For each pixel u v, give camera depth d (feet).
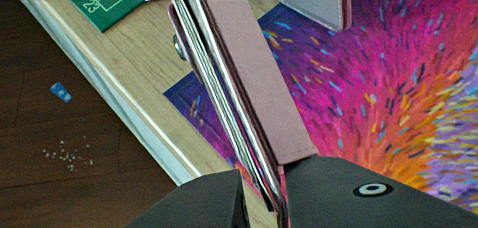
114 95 3.500
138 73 1.170
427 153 0.945
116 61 1.200
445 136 0.954
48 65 5.335
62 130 4.905
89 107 4.971
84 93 5.065
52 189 4.617
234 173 0.487
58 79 5.217
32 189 4.659
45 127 4.962
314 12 1.094
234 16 0.506
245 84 0.469
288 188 0.422
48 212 4.514
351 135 0.993
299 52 1.108
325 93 1.048
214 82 0.449
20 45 5.557
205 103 1.093
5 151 4.922
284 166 0.480
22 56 5.472
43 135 4.922
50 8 1.334
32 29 5.636
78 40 1.260
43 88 5.201
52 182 4.652
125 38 1.228
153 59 1.181
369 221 0.336
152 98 1.130
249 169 0.436
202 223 0.384
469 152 0.929
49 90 5.172
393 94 1.016
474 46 1.031
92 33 1.258
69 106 5.025
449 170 0.921
